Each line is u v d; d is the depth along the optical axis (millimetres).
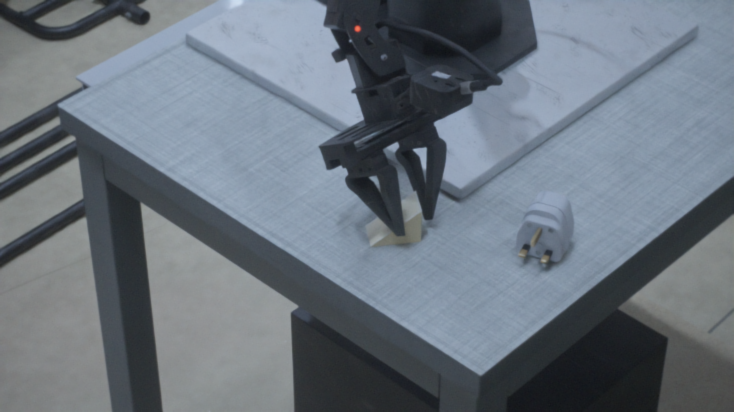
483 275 1653
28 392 2803
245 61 1905
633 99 1877
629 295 1738
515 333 1591
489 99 1851
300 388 2286
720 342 2562
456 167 1759
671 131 1832
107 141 1826
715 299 2983
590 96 1856
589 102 1851
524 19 1956
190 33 1948
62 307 2961
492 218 1719
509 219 1718
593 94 1859
